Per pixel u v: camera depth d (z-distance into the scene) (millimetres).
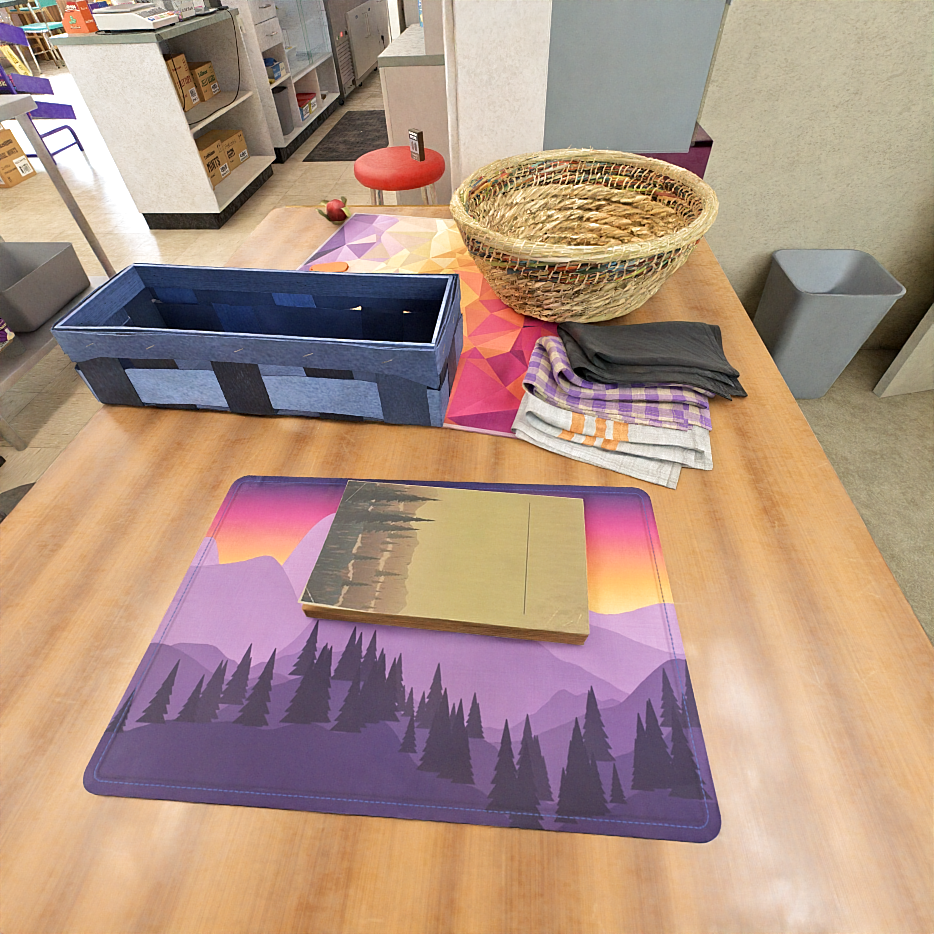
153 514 387
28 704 294
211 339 405
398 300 485
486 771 261
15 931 227
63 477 417
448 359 440
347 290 479
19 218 3290
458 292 459
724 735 271
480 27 637
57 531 379
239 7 3232
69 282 2042
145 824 252
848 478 1577
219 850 244
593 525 364
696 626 312
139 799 260
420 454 421
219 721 282
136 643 317
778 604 320
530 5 618
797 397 1831
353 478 403
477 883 233
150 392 456
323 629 317
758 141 1548
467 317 559
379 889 232
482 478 401
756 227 1727
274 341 397
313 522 374
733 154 1577
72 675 305
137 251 2889
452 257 660
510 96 686
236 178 3329
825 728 271
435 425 438
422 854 240
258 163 3528
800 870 232
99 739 280
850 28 1350
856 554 343
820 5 1322
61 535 376
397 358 388
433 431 439
